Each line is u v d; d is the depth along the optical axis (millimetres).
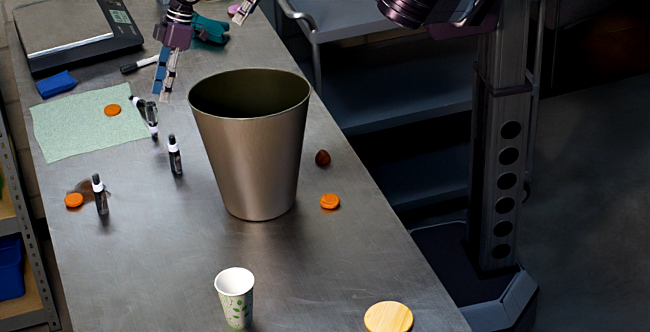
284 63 2946
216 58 2986
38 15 3095
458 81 3539
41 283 3438
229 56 2991
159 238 2386
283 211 2425
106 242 2383
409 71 3602
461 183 3683
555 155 4029
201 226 2412
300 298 2213
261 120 2229
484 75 2807
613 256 3565
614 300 3398
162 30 2559
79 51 2980
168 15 2560
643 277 3474
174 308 2206
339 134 2668
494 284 3124
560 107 4281
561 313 3368
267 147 2280
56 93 2888
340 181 2518
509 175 2935
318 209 2440
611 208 3765
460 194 3642
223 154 2303
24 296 3392
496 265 3138
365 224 2390
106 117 2779
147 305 2217
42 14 3099
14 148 3419
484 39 2761
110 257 2342
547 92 4370
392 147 3867
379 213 2418
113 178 2570
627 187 3854
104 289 2261
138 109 2800
